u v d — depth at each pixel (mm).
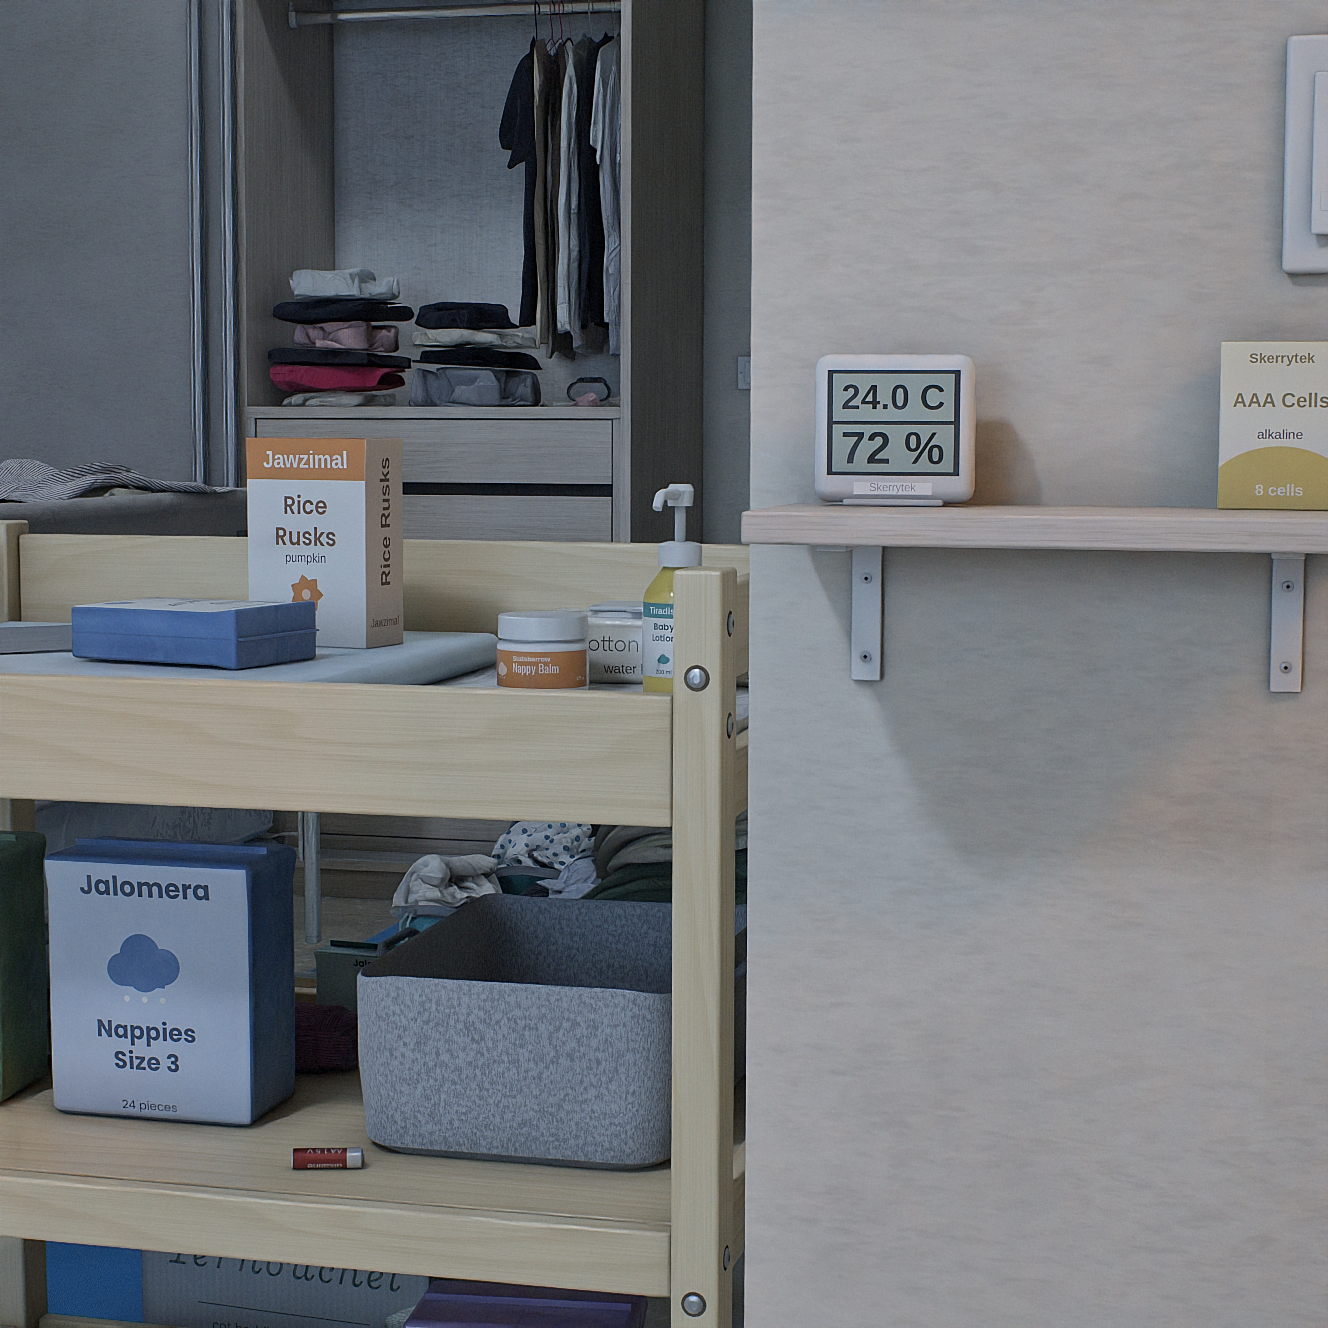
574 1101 1776
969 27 1329
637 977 2104
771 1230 1418
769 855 1398
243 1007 1872
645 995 1760
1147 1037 1357
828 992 1397
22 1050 1968
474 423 5386
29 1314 2369
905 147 1343
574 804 1639
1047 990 1368
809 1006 1401
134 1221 1744
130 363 5472
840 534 1230
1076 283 1328
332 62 5928
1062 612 1347
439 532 5428
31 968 1977
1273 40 1293
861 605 1367
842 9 1344
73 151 5458
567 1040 1771
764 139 1361
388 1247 1700
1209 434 1319
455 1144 1803
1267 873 1334
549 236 5428
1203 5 1299
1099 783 1351
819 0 1346
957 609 1360
